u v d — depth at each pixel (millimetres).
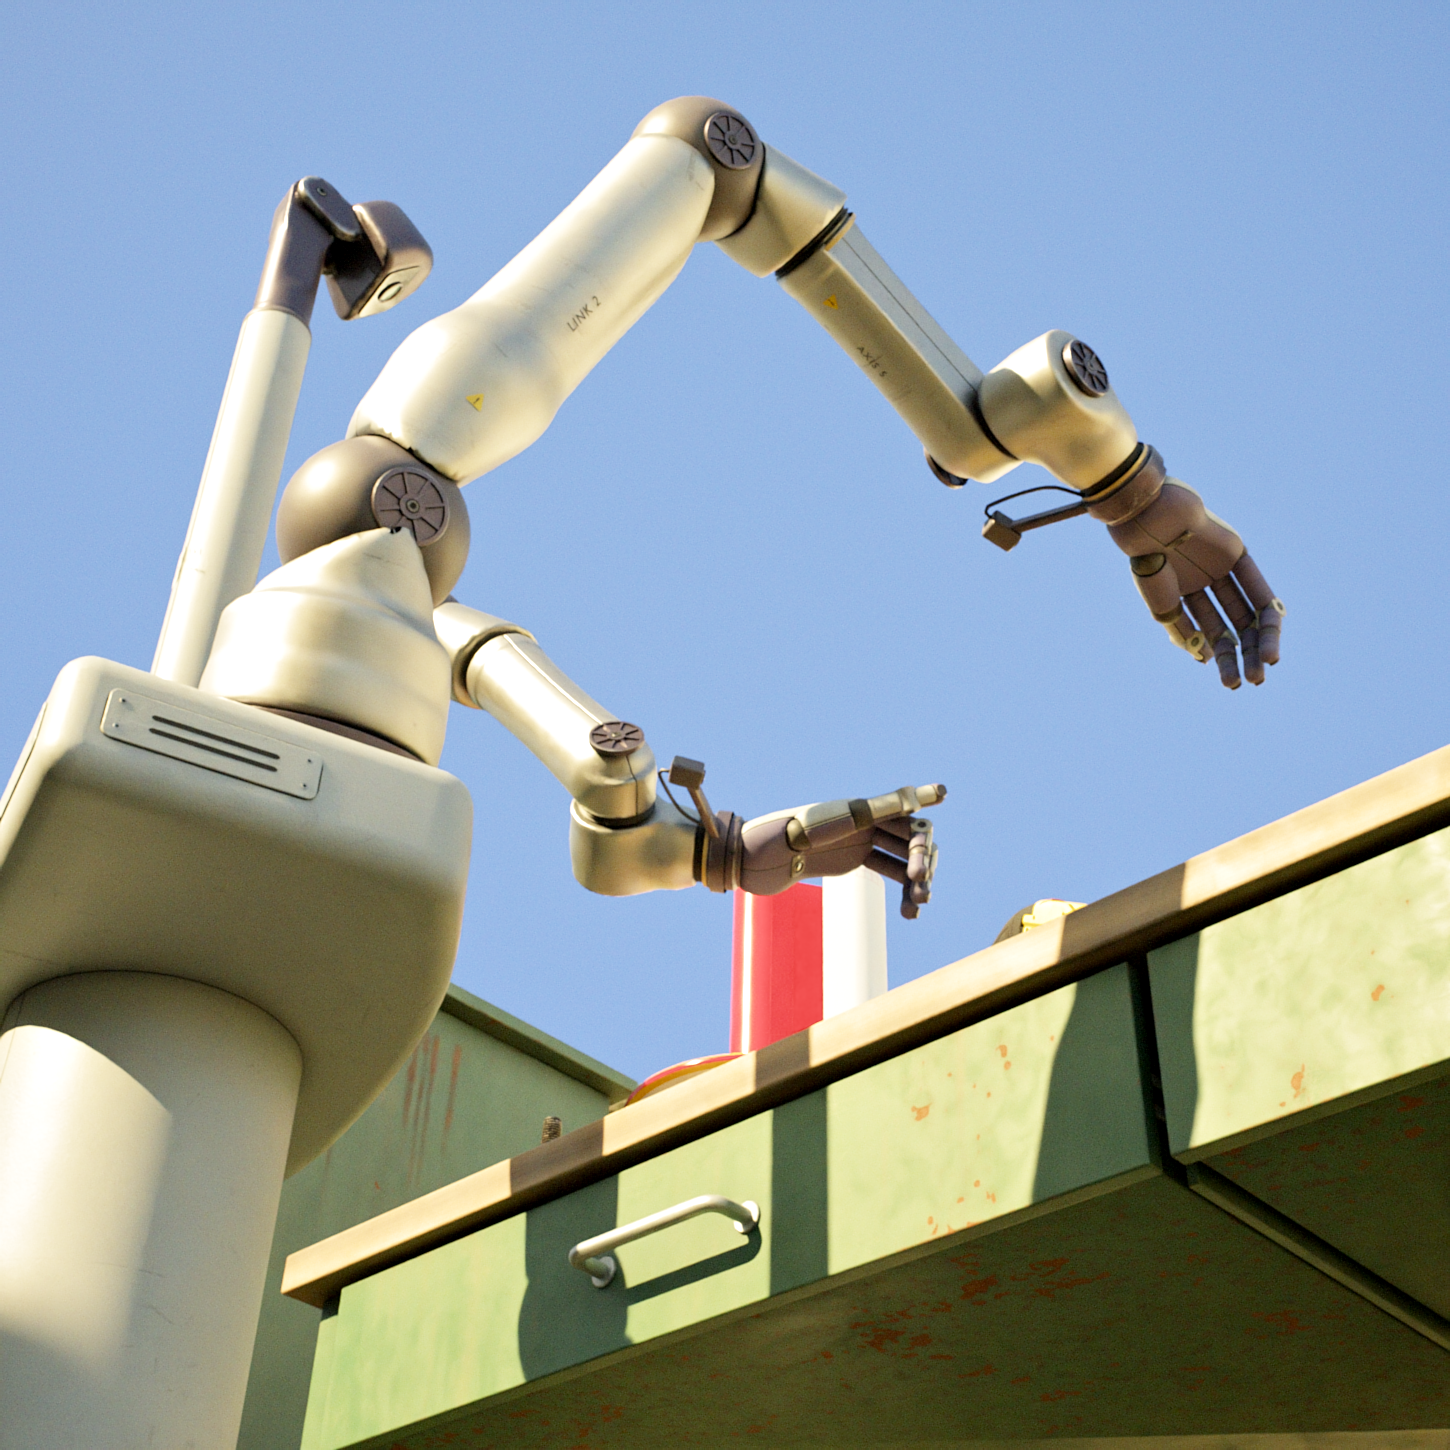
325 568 1135
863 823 1603
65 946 1109
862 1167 1357
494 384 1214
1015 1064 1308
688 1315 1403
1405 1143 1181
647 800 1603
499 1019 2501
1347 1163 1202
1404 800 1181
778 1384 1487
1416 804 1174
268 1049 1150
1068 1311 1376
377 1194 2282
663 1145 1511
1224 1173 1215
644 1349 1431
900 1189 1325
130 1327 1012
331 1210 2224
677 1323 1407
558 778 1626
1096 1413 1519
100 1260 1025
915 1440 1570
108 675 1026
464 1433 1578
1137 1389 1481
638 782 1586
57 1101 1078
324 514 1155
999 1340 1416
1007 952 1341
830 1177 1373
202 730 1033
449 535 1180
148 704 1026
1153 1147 1212
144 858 1043
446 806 1085
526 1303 1528
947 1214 1287
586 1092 2609
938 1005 1361
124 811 1011
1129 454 1448
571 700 1642
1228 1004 1215
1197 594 1546
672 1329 1407
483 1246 1597
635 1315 1440
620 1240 1430
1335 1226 1267
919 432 1474
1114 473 1451
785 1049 1445
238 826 1024
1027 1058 1304
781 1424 1550
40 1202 1042
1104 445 1436
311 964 1118
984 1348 1428
